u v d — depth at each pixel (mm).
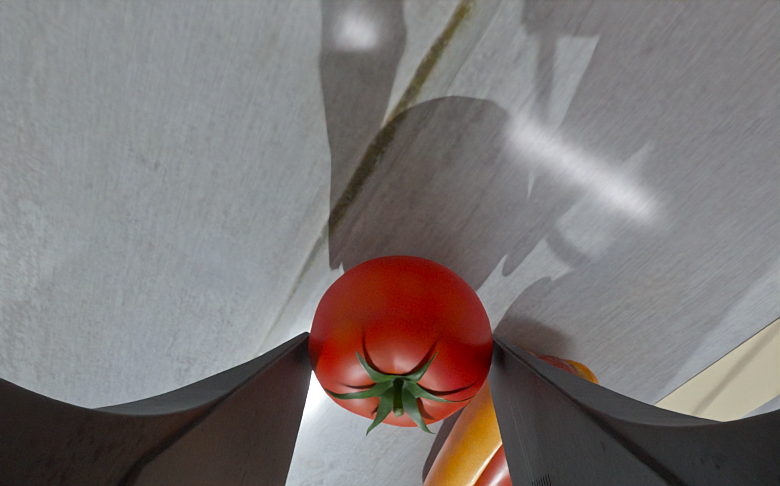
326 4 106
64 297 166
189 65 116
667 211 133
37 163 134
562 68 112
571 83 113
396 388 120
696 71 110
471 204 135
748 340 160
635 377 174
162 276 157
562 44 108
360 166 129
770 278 144
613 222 136
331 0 106
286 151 128
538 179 129
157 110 123
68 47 115
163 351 180
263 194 136
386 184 132
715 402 180
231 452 80
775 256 140
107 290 163
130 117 125
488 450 157
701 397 179
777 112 115
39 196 141
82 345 181
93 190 139
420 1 105
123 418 51
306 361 133
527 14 105
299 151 128
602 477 66
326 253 148
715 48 107
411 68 113
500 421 125
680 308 153
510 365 113
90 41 114
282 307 163
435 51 111
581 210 134
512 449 114
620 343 164
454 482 175
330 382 123
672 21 104
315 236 144
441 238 142
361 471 224
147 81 119
